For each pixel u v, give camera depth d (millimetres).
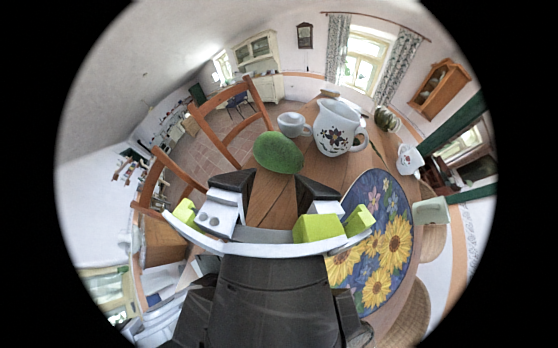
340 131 115
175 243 420
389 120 142
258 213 158
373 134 214
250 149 1262
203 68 1065
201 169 1262
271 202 165
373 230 82
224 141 432
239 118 1776
